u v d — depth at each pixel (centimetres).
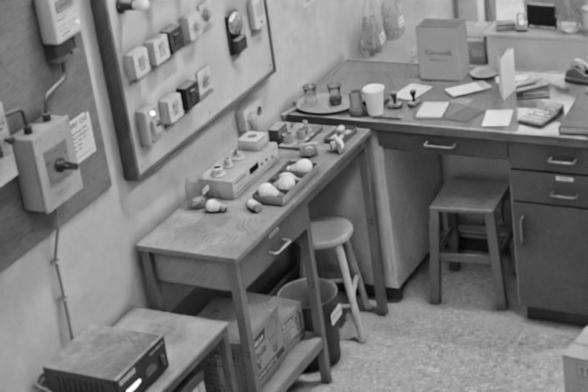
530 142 570.4
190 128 551.3
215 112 565.8
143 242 534.0
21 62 468.1
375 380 588.5
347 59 666.8
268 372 558.0
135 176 523.5
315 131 600.1
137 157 522.6
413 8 730.7
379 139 604.0
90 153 504.7
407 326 622.0
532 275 598.0
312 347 575.2
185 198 563.2
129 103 515.1
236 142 592.7
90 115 502.7
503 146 578.2
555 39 716.0
